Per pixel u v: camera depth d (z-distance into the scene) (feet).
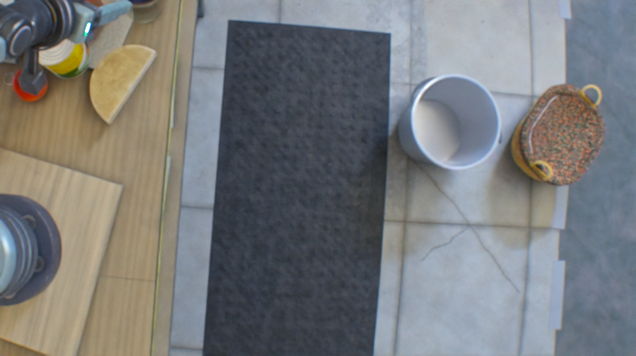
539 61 6.036
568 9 6.102
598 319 5.668
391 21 6.112
